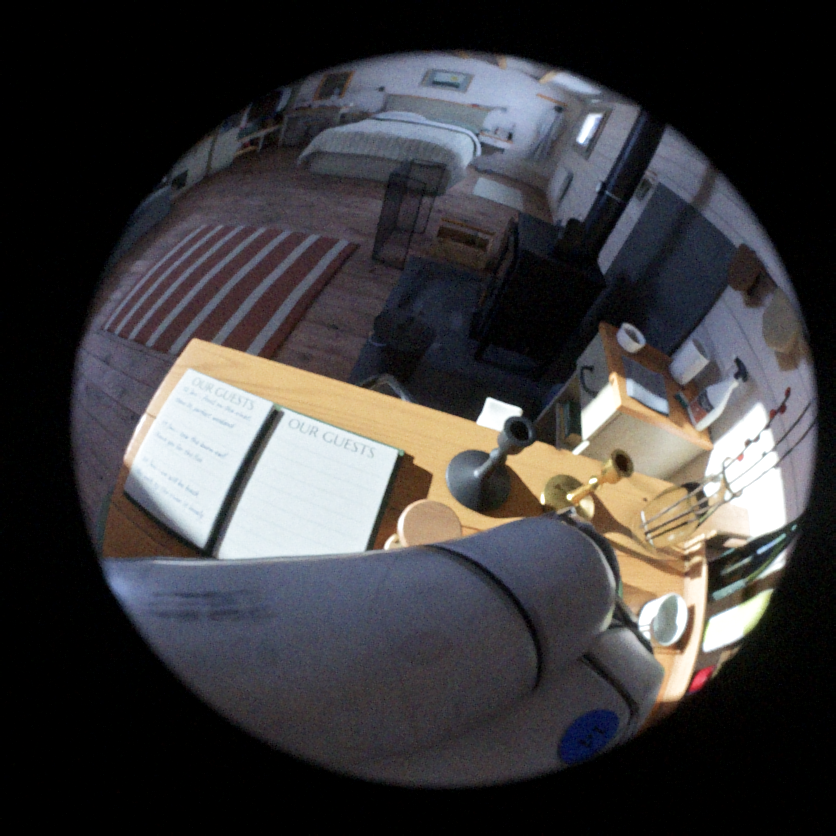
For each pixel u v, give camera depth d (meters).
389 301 1.718
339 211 2.201
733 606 0.402
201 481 0.326
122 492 0.280
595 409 0.873
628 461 0.366
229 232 1.797
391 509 0.392
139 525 0.273
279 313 1.492
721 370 0.814
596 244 1.186
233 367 0.433
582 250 1.229
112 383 1.016
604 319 1.667
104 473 0.812
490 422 0.772
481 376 1.589
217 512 0.315
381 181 2.710
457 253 2.052
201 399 0.378
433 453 0.446
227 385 0.400
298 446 0.391
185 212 1.925
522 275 1.237
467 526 0.405
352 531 0.356
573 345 1.932
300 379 0.453
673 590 0.414
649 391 0.797
